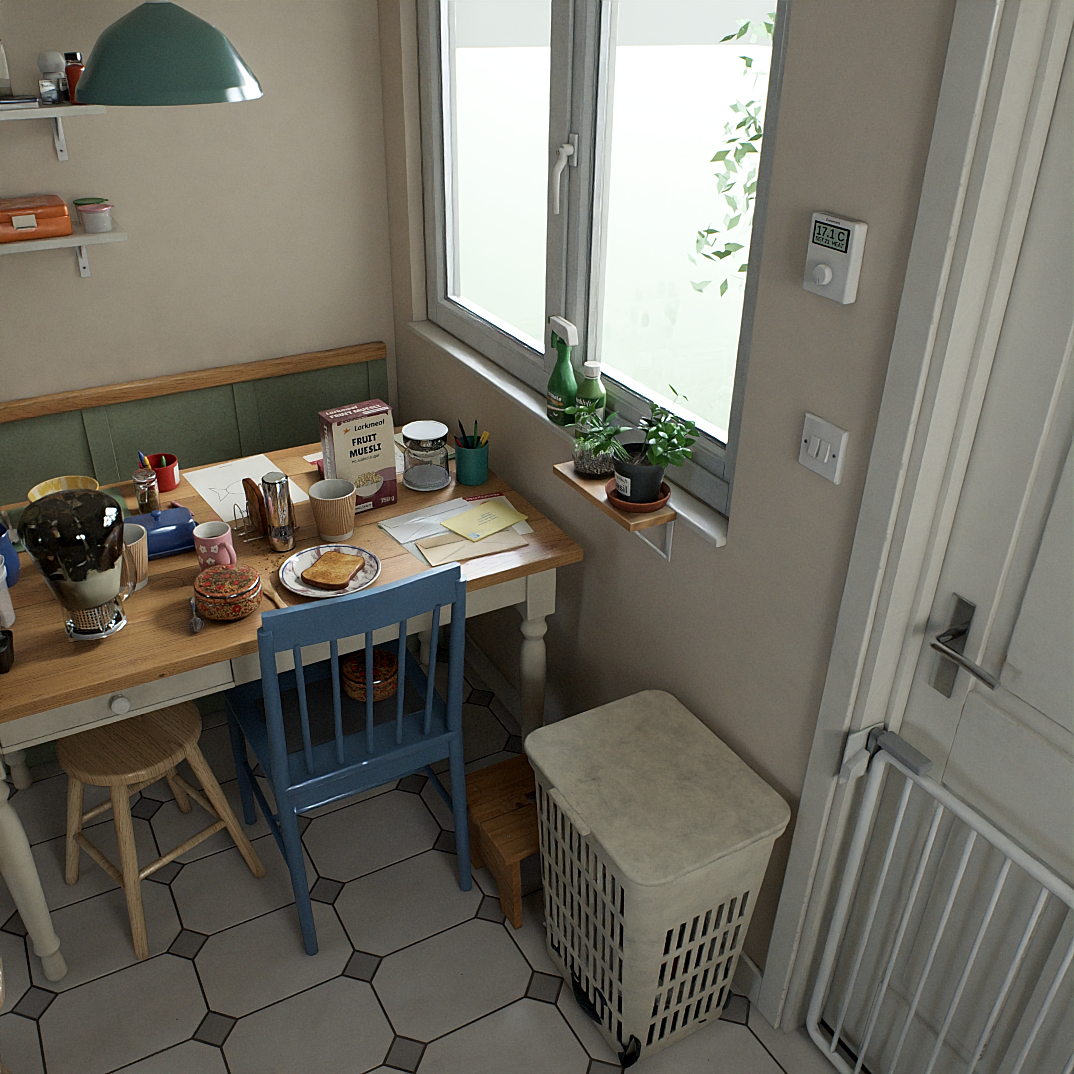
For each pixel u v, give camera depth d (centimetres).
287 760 189.5
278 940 215.5
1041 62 111.6
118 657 179.1
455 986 206.6
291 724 208.5
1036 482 130.5
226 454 285.2
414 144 259.3
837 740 161.2
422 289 278.9
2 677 173.3
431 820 247.5
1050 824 139.7
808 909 181.4
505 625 274.9
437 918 221.7
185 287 261.1
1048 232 119.3
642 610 208.5
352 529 218.8
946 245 121.2
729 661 185.2
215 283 264.5
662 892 163.4
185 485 238.9
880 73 125.0
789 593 165.5
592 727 191.6
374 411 219.4
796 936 184.5
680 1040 196.7
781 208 146.1
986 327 126.6
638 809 172.9
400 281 283.2
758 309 155.7
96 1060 189.9
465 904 225.2
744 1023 200.4
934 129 118.6
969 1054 166.4
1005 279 124.1
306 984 206.2
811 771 169.0
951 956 164.0
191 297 263.0
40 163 231.6
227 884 228.5
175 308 262.2
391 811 249.8
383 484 228.2
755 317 156.8
